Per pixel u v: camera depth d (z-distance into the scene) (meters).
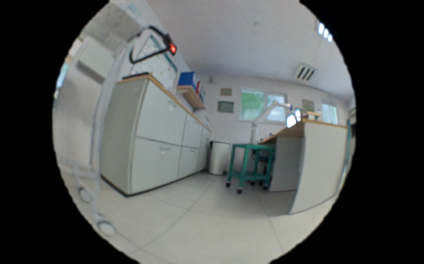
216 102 3.268
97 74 0.667
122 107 0.821
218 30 1.878
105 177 0.737
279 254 0.127
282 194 1.098
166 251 0.254
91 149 0.380
